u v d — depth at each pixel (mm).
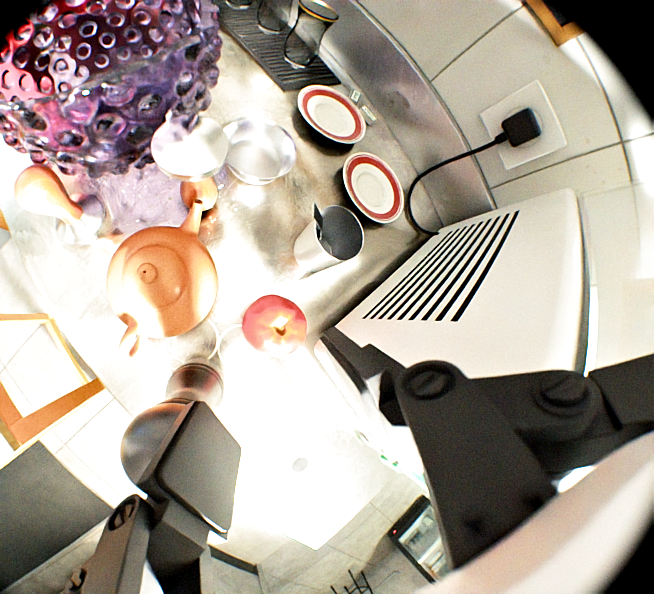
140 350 187
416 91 214
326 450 271
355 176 258
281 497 250
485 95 160
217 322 215
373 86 252
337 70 252
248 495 233
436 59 166
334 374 218
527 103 112
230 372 222
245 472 231
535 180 182
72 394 259
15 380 642
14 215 121
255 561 1170
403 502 1708
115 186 166
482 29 96
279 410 244
